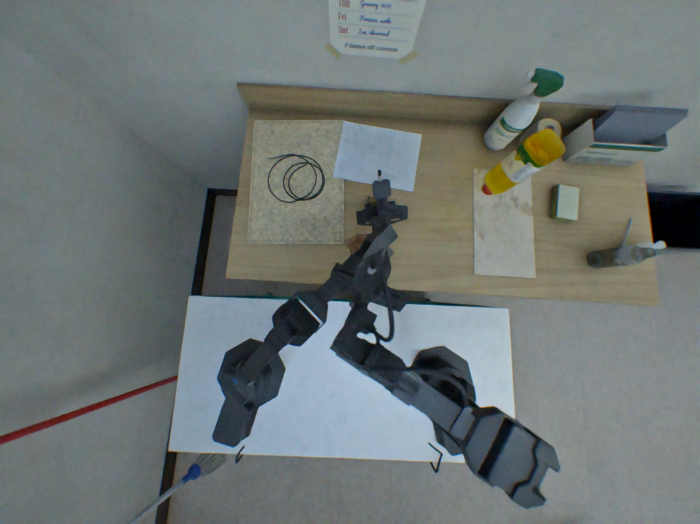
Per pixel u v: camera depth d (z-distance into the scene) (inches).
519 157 24.75
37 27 25.97
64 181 33.46
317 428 30.77
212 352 32.03
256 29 24.79
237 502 58.65
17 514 30.71
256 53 27.32
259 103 33.63
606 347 64.53
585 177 33.68
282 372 31.39
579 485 59.67
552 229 32.55
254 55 27.58
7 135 27.72
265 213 32.45
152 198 48.25
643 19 21.80
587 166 33.92
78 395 36.98
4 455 29.17
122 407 44.57
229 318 32.68
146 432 50.48
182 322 59.42
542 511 58.79
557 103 30.92
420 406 15.43
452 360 31.74
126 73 31.07
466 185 33.39
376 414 31.05
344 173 33.34
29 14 24.72
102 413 40.89
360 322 16.29
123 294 43.35
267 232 32.07
